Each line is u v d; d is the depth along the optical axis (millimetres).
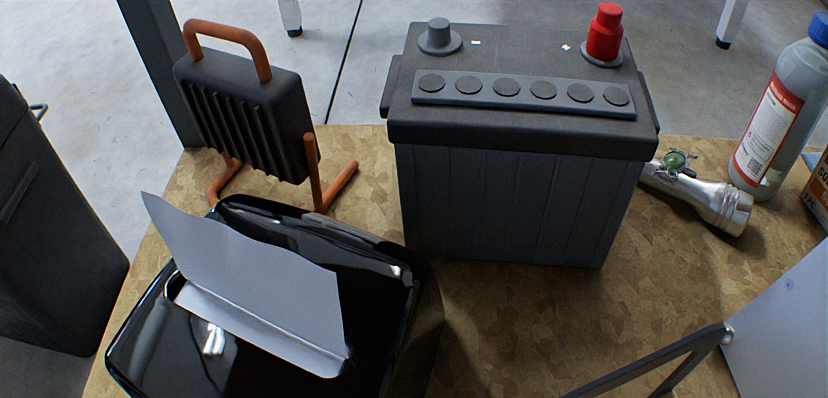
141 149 931
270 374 252
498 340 396
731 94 907
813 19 324
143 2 420
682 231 444
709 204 423
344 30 1124
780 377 305
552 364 378
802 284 302
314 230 312
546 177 351
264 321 283
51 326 564
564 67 356
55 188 563
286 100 375
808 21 1107
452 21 1114
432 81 344
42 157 534
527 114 325
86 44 1265
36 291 527
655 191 477
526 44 377
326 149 548
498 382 374
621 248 439
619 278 420
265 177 529
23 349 660
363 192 505
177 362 258
